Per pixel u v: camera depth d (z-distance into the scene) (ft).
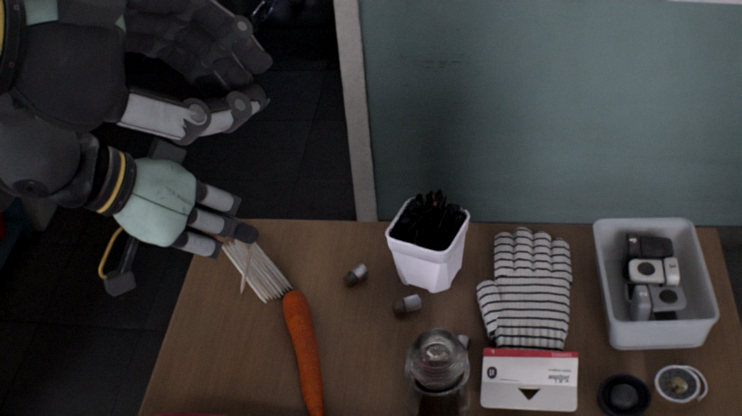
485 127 6.899
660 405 2.680
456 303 3.082
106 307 7.372
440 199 2.994
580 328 2.951
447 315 3.043
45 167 2.310
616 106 6.628
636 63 6.359
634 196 7.182
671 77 6.398
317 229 3.424
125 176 2.492
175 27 1.730
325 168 8.612
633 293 2.880
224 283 3.233
